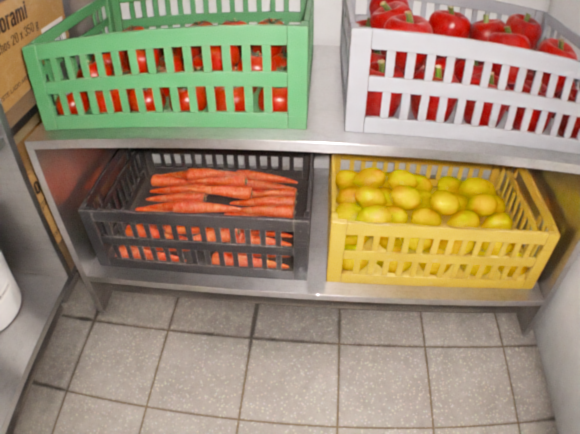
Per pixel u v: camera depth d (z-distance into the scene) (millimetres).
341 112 724
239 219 821
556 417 772
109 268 953
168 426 814
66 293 1041
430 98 635
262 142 662
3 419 661
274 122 676
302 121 670
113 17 898
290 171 1168
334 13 946
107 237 893
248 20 899
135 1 952
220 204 1040
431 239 896
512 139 645
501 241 796
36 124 1040
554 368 823
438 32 691
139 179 1156
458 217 985
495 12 812
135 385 882
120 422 815
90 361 921
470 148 643
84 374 895
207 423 822
